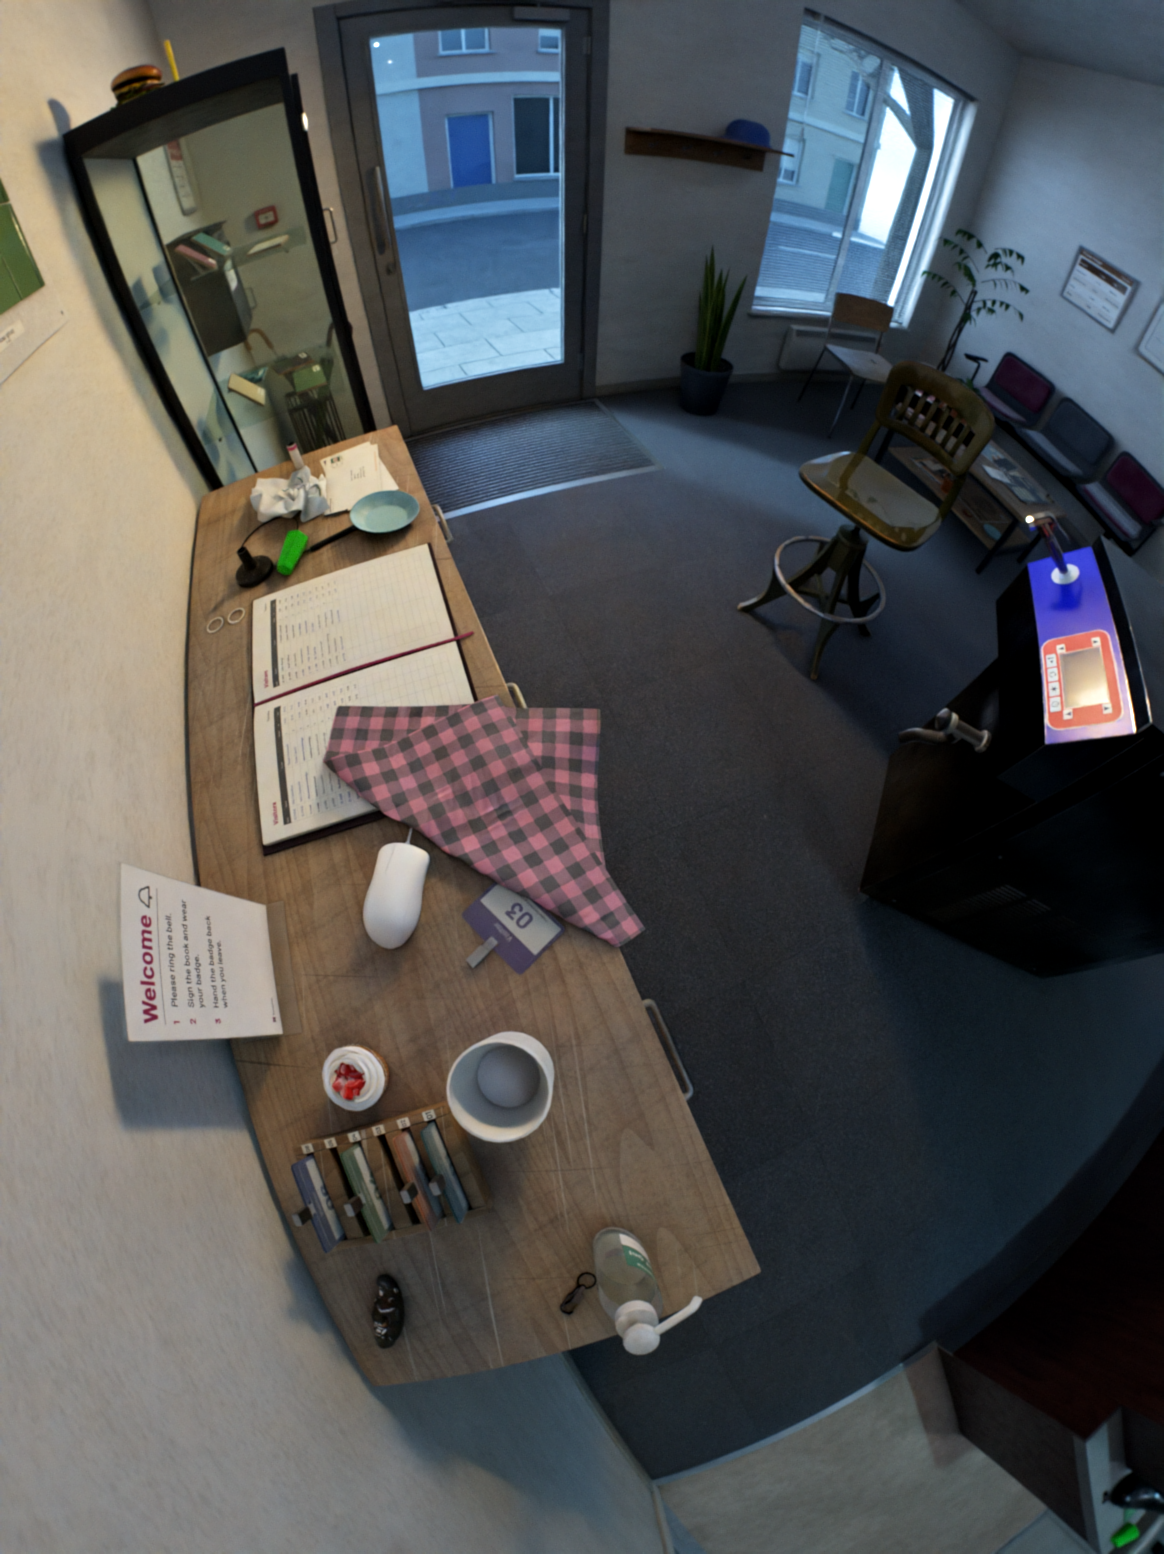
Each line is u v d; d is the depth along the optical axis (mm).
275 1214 411
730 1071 1271
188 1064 415
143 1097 331
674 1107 469
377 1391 331
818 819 1566
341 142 970
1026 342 1906
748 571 2002
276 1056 482
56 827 351
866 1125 1184
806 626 1888
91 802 413
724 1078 1264
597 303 2072
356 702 646
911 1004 1321
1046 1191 999
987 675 1064
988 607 1993
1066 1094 1138
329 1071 442
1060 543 2303
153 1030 323
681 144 1291
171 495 758
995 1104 1165
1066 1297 619
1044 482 2385
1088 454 1894
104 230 361
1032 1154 1070
